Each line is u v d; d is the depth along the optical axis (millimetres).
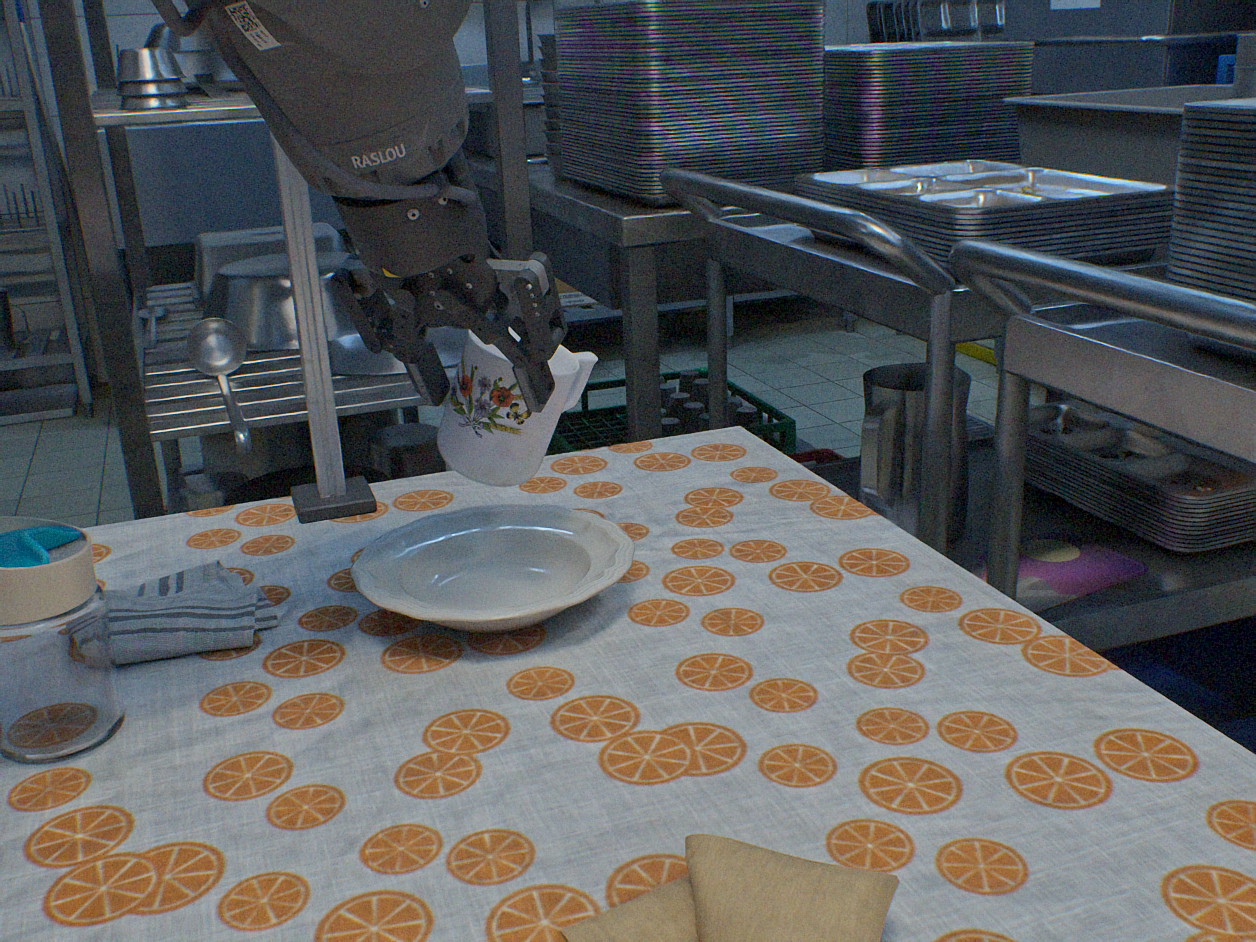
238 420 1679
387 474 2299
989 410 3645
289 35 546
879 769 616
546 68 1912
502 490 1013
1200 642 1792
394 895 541
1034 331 949
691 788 607
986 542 1464
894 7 4428
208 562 897
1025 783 600
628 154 1614
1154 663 1859
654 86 1544
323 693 710
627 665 727
